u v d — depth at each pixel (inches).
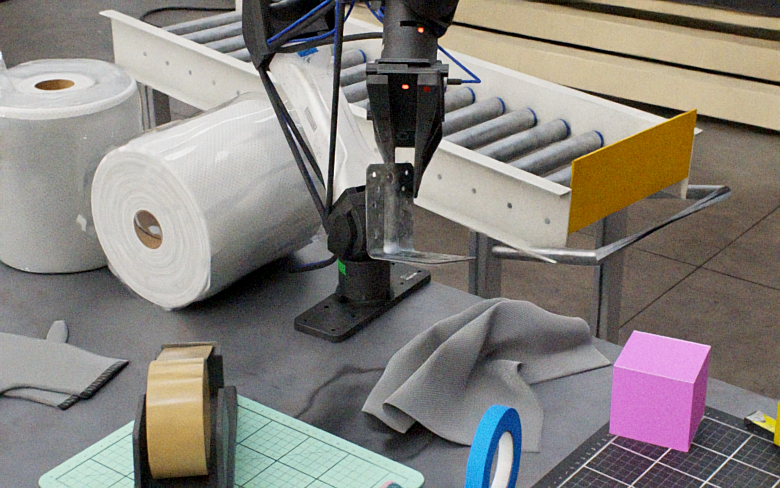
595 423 50.13
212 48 101.23
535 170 81.57
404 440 49.06
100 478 46.93
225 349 55.69
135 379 53.48
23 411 51.38
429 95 47.08
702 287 130.29
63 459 48.28
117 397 52.21
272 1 58.06
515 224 76.99
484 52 191.48
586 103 86.63
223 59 92.56
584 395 52.02
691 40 181.63
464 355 51.51
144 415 45.36
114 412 51.18
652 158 78.45
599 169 74.49
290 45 57.96
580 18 191.89
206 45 101.19
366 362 54.54
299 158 58.58
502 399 51.57
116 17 100.98
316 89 57.79
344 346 55.83
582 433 49.49
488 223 78.65
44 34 219.39
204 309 59.15
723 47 178.94
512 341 53.84
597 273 90.01
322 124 57.24
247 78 92.29
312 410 51.10
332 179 56.26
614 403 48.70
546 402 51.53
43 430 50.10
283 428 49.73
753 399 51.77
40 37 217.67
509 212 77.06
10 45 213.12
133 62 102.67
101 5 237.69
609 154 74.74
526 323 53.83
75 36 218.36
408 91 47.97
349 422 50.25
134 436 43.52
